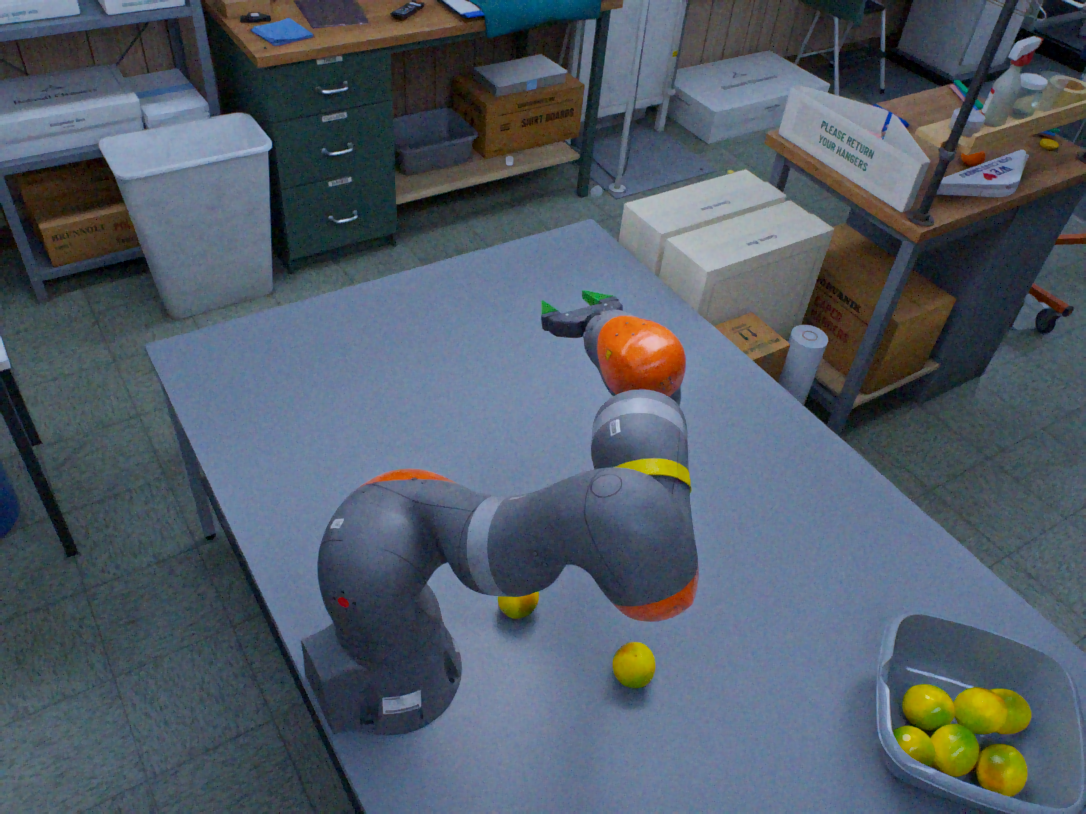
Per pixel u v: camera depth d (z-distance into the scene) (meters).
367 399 2.090
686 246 2.495
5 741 2.179
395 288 2.401
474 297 2.399
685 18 4.287
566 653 1.653
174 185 2.973
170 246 3.119
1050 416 3.330
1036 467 3.130
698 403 2.167
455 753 1.502
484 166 3.929
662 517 1.062
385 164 3.497
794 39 5.265
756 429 2.117
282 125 3.168
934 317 2.934
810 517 1.934
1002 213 2.717
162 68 3.474
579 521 1.067
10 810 2.067
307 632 1.643
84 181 3.374
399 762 1.484
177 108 3.231
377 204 3.592
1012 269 3.002
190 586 2.529
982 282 2.936
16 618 2.417
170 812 2.090
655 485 1.083
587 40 4.118
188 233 3.122
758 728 1.576
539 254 2.566
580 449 2.027
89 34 3.266
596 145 4.550
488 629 1.677
